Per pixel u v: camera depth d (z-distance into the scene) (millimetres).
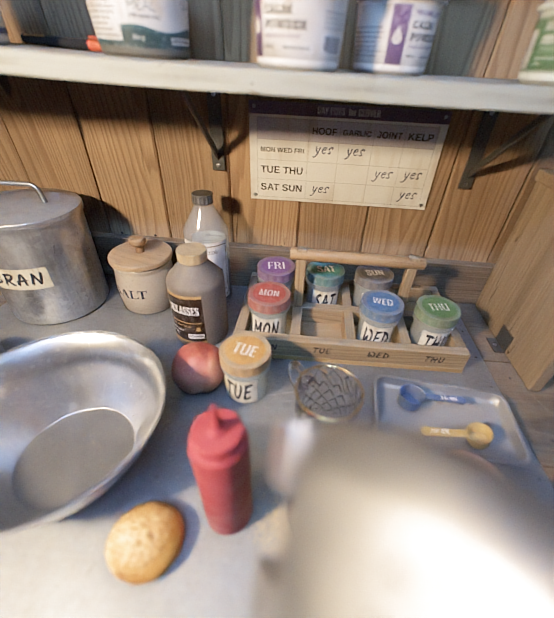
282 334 570
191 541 360
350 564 77
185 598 323
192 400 507
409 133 568
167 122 587
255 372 457
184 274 518
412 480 74
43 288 574
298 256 567
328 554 82
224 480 286
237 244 711
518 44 495
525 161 588
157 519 344
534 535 58
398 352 559
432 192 632
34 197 573
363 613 71
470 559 59
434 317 541
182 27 408
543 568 54
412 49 403
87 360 475
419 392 515
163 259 615
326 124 568
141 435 433
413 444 81
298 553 90
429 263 696
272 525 377
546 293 535
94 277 642
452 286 727
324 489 91
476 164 590
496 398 524
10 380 431
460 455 76
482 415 510
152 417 423
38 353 448
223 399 512
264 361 458
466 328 683
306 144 589
